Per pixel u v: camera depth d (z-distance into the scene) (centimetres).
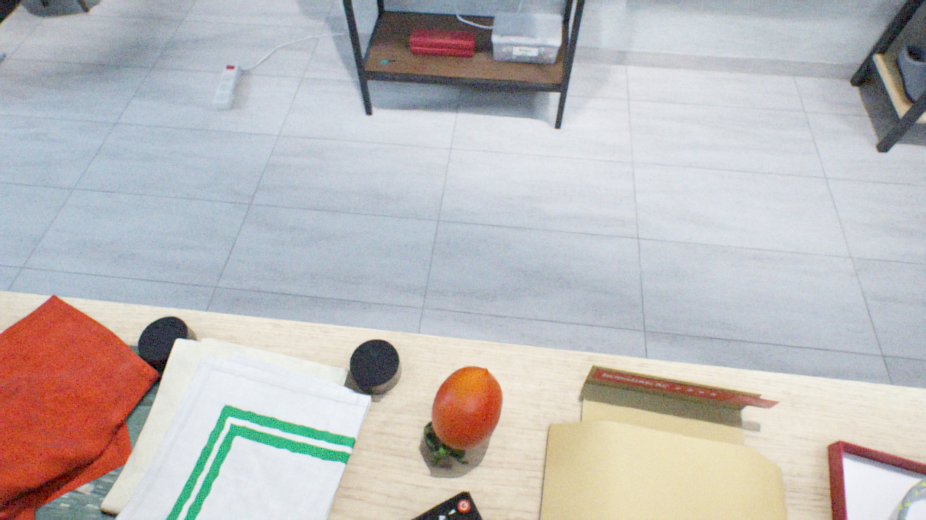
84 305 55.1
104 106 203.6
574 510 41.6
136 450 46.9
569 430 45.6
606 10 193.2
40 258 167.0
